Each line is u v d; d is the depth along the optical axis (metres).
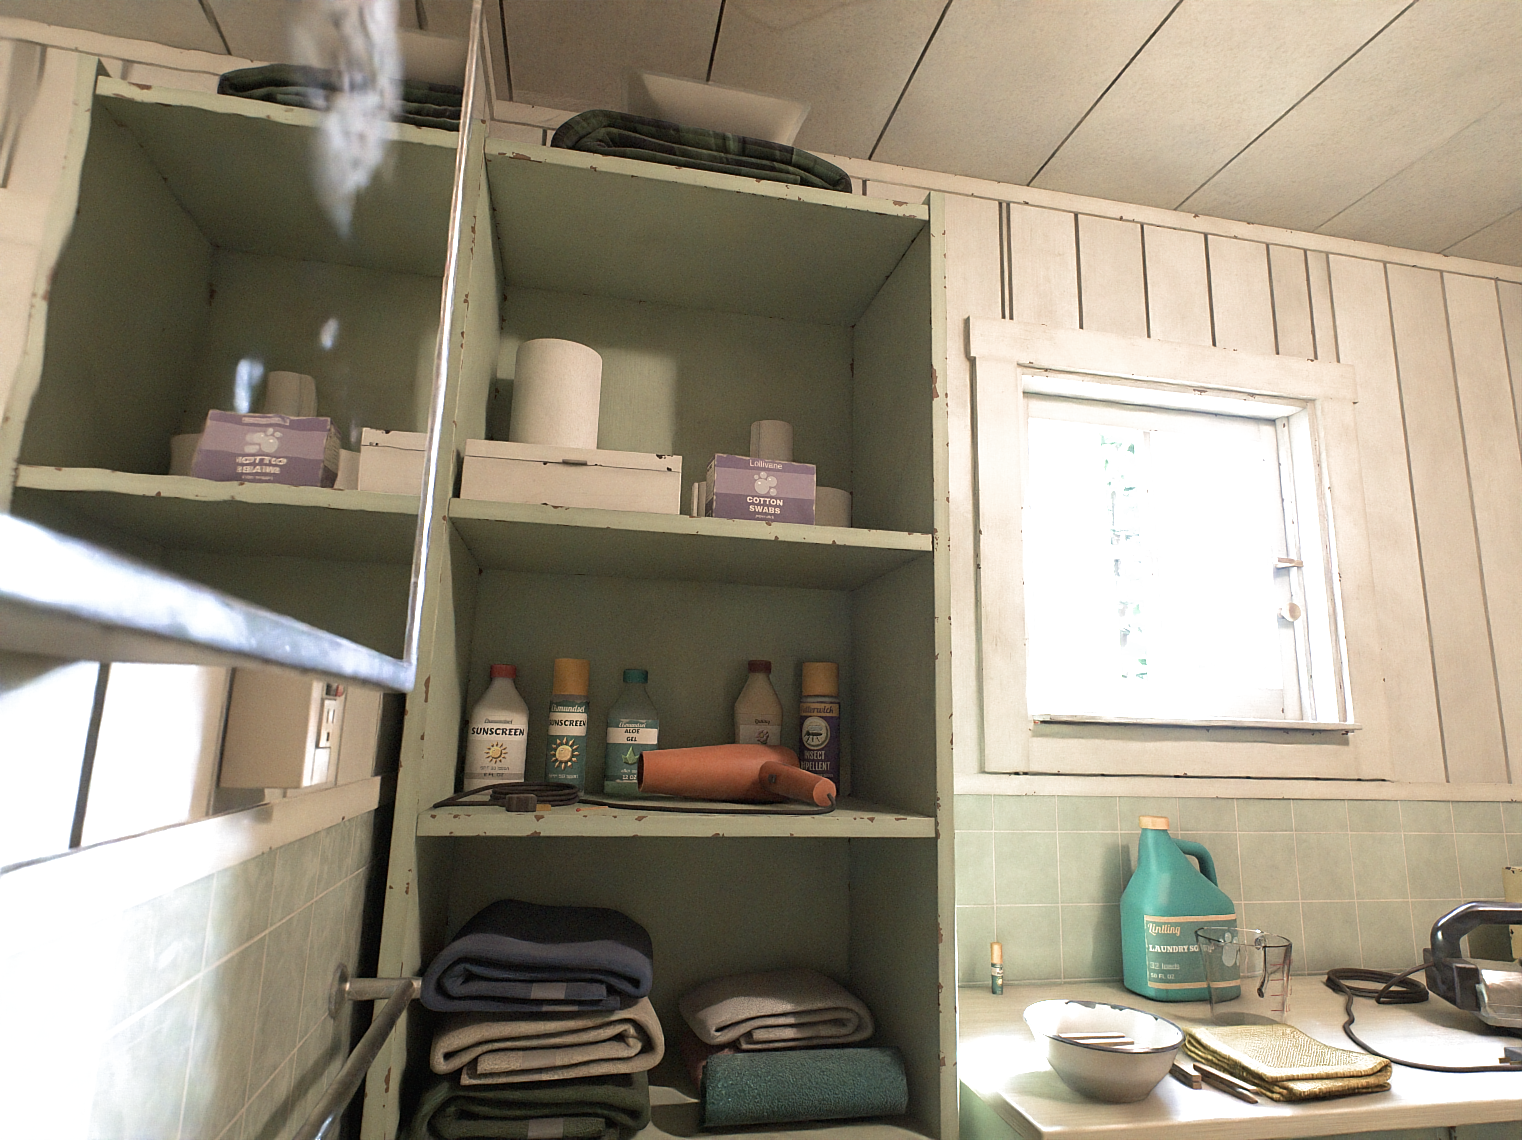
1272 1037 1.030
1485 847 1.523
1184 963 1.243
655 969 1.197
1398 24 1.204
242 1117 0.562
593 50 1.289
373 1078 0.827
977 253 1.536
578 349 1.203
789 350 1.411
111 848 0.373
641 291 1.339
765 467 1.073
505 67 1.327
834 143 1.477
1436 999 1.286
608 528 0.975
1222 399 1.593
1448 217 1.636
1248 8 1.184
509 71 1.356
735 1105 0.914
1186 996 1.236
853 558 1.103
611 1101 0.900
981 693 1.379
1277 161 1.492
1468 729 1.567
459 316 0.979
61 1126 0.354
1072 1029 1.003
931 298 1.111
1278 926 1.414
